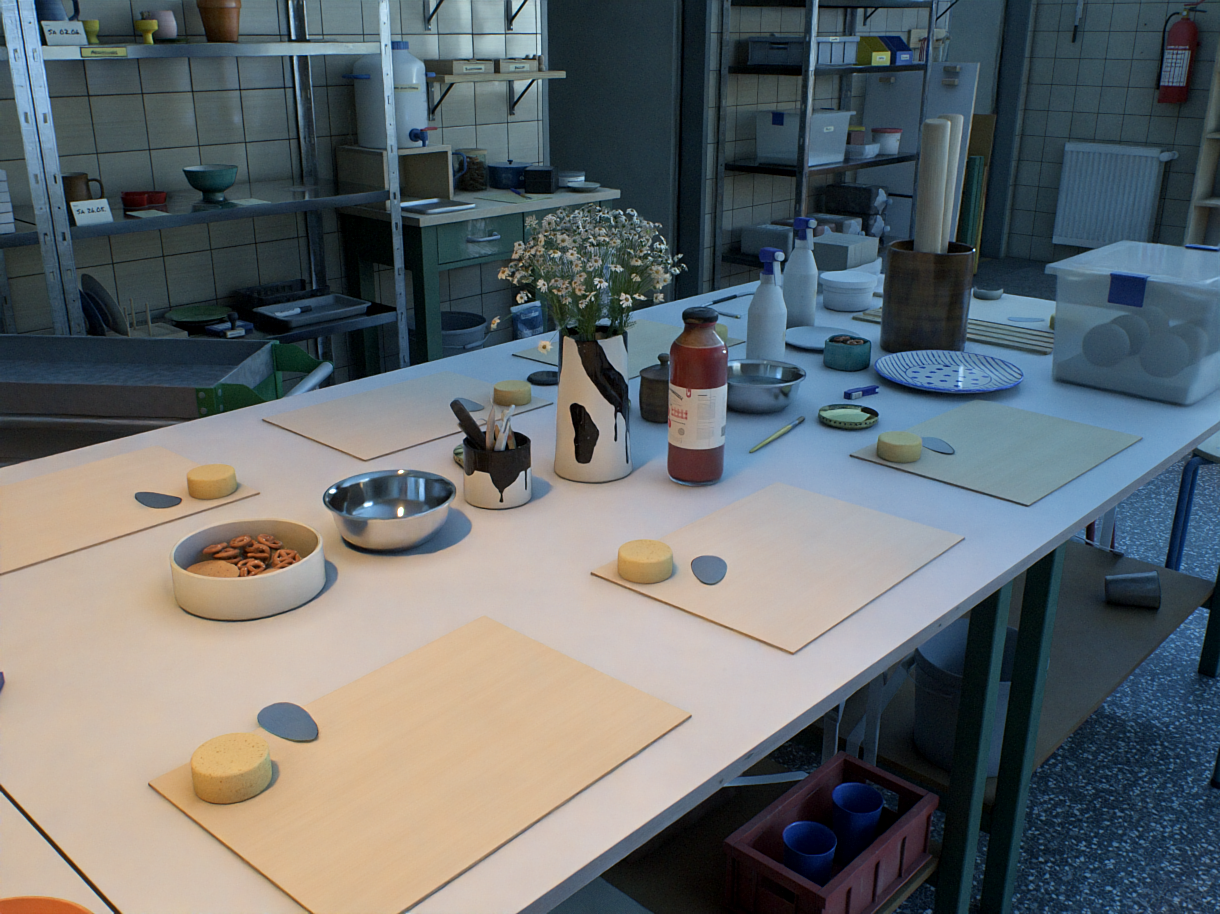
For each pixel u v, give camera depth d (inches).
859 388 82.48
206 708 44.69
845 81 225.42
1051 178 284.53
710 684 46.37
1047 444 72.54
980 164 225.55
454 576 55.42
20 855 36.77
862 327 101.27
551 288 63.32
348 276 154.08
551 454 71.20
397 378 86.47
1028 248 292.84
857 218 216.22
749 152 209.95
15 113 119.74
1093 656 92.35
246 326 129.91
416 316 144.65
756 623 50.77
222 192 129.21
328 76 144.82
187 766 40.93
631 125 208.93
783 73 189.94
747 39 201.97
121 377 94.43
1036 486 65.92
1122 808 87.98
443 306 166.96
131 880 35.70
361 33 146.73
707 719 44.03
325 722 43.51
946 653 82.59
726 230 210.51
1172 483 150.52
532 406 79.64
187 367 97.21
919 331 91.06
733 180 208.64
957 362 89.34
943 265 89.09
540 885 35.52
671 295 214.33
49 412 86.07
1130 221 269.68
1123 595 99.31
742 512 62.35
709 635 50.09
